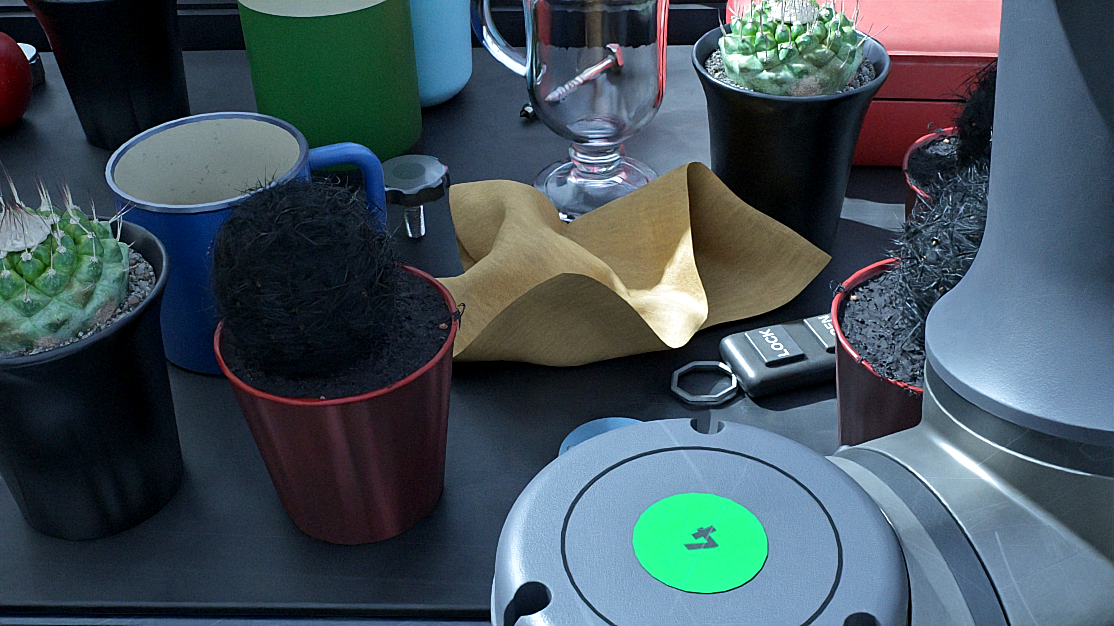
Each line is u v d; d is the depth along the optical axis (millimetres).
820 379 505
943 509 278
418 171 592
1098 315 263
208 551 443
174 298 502
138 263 434
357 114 625
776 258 550
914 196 492
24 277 394
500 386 515
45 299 391
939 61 612
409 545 443
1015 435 275
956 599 265
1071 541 275
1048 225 264
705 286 565
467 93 743
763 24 531
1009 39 263
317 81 611
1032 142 261
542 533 262
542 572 253
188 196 551
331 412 393
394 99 635
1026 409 270
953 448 293
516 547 259
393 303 409
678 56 778
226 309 393
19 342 395
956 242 384
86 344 389
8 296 390
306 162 508
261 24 601
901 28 622
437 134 701
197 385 521
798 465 277
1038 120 258
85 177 671
